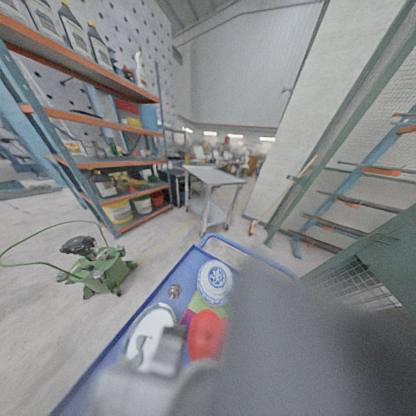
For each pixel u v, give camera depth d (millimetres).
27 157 3243
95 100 3365
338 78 935
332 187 1222
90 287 721
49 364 564
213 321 143
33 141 1733
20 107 719
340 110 951
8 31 556
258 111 7203
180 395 61
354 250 360
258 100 6961
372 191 1086
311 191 1388
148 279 967
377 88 632
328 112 1042
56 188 2015
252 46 6099
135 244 1261
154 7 4770
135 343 168
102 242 1224
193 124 9542
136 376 70
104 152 1019
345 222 1360
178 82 8829
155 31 5088
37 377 531
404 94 829
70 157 762
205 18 6445
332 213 1384
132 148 1505
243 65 6586
